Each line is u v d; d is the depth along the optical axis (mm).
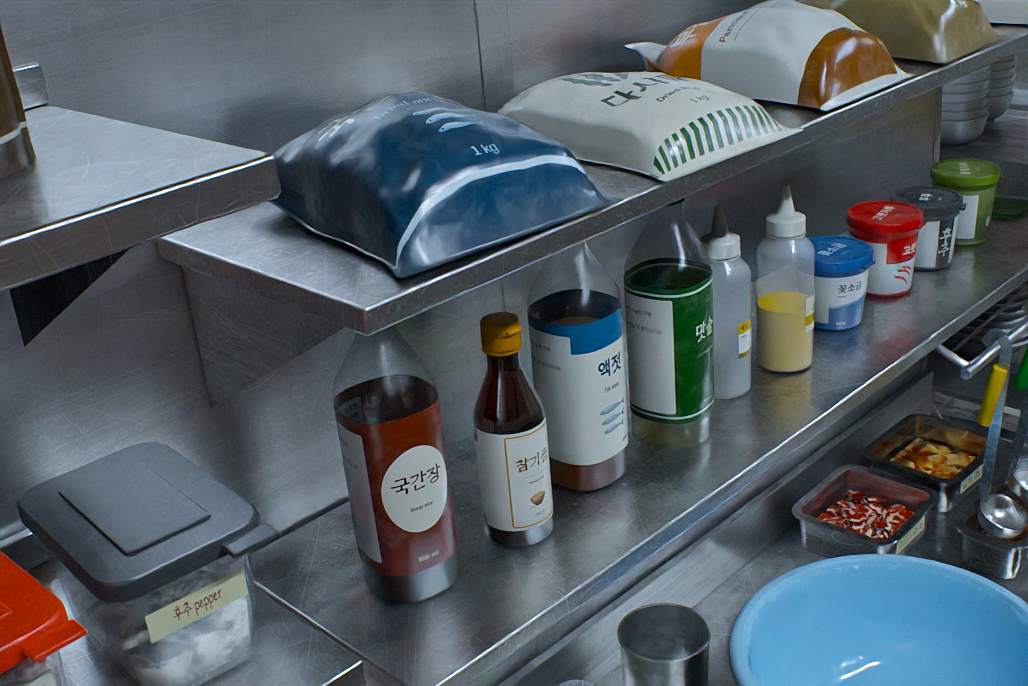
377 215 807
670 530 1052
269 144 980
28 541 898
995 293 1446
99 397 926
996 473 1837
